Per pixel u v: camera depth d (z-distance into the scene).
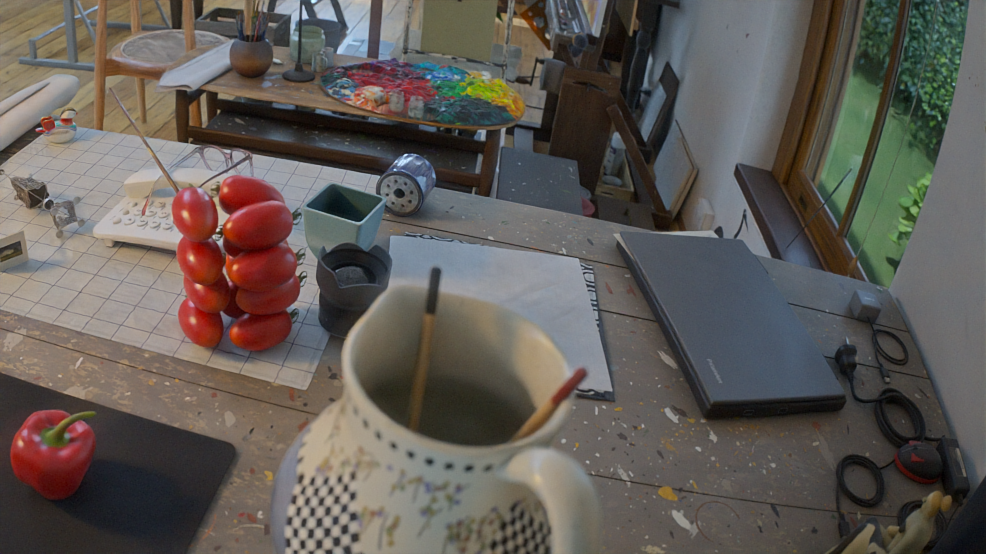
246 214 0.773
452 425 0.543
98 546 0.636
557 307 0.930
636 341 0.873
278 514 0.446
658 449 0.717
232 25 3.754
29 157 1.303
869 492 0.608
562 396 0.367
